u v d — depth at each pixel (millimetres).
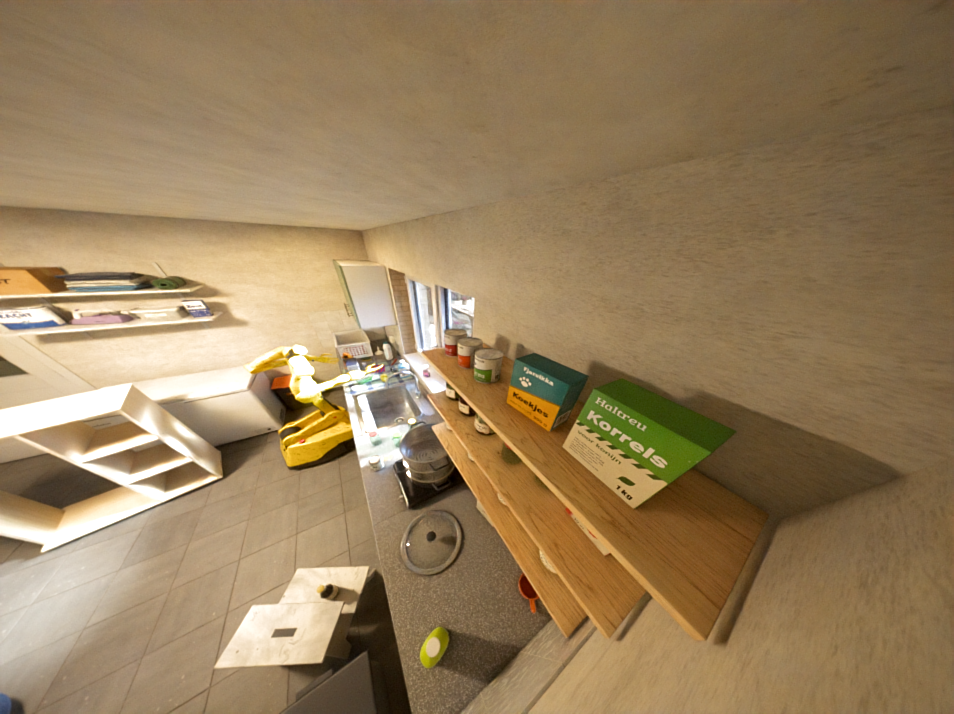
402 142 283
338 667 1127
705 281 321
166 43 152
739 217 278
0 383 1766
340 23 133
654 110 199
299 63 164
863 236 220
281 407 2661
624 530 307
